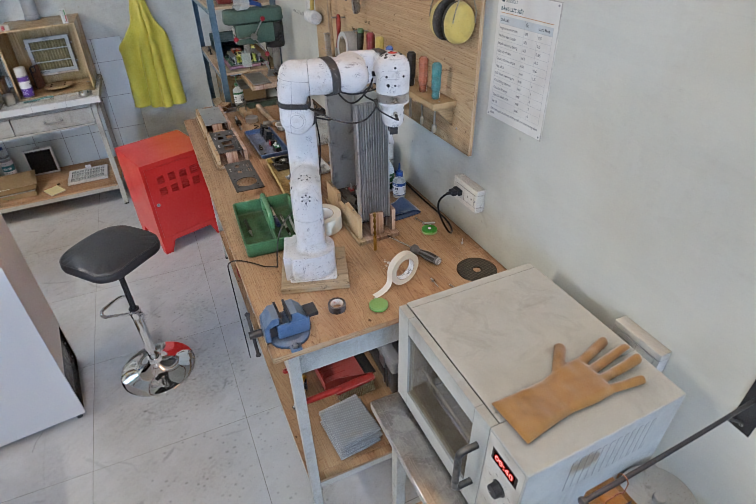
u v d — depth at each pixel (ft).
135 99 12.085
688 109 2.589
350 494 5.676
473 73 4.126
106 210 11.328
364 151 4.546
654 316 3.164
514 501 2.584
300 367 4.090
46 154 11.560
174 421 6.541
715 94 2.433
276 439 6.298
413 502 5.582
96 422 6.533
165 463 6.029
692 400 3.043
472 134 4.425
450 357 3.048
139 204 9.758
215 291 8.801
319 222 4.210
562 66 3.331
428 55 4.709
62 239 10.341
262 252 4.818
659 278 3.053
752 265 2.484
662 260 2.998
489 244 4.782
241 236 5.139
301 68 3.457
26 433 6.237
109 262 5.695
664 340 3.136
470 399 2.786
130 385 6.990
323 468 5.253
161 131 12.828
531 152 3.866
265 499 5.640
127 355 7.546
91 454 6.132
